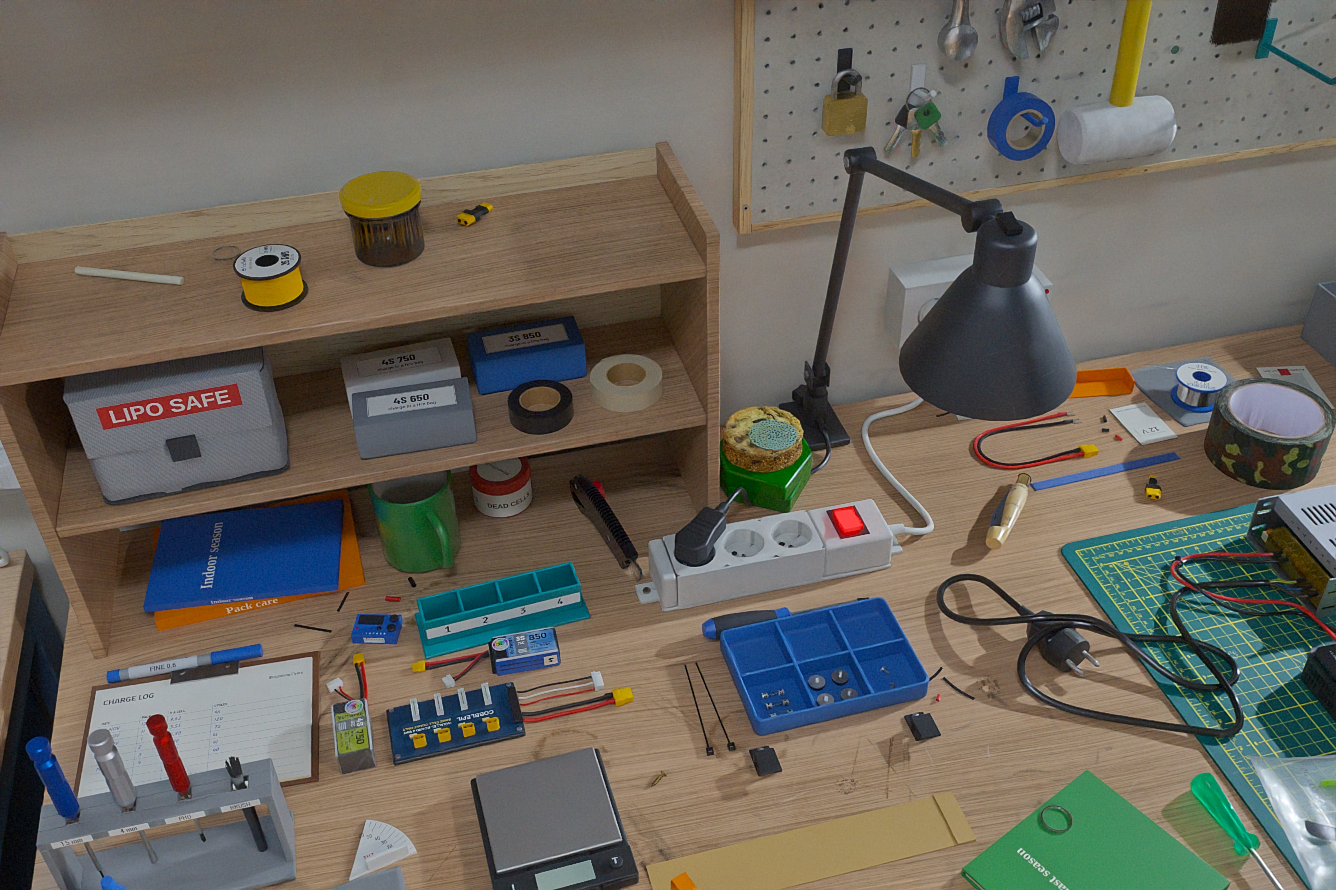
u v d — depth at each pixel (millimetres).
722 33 1222
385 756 1137
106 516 1145
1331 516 1262
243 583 1273
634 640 1233
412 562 1295
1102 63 1314
